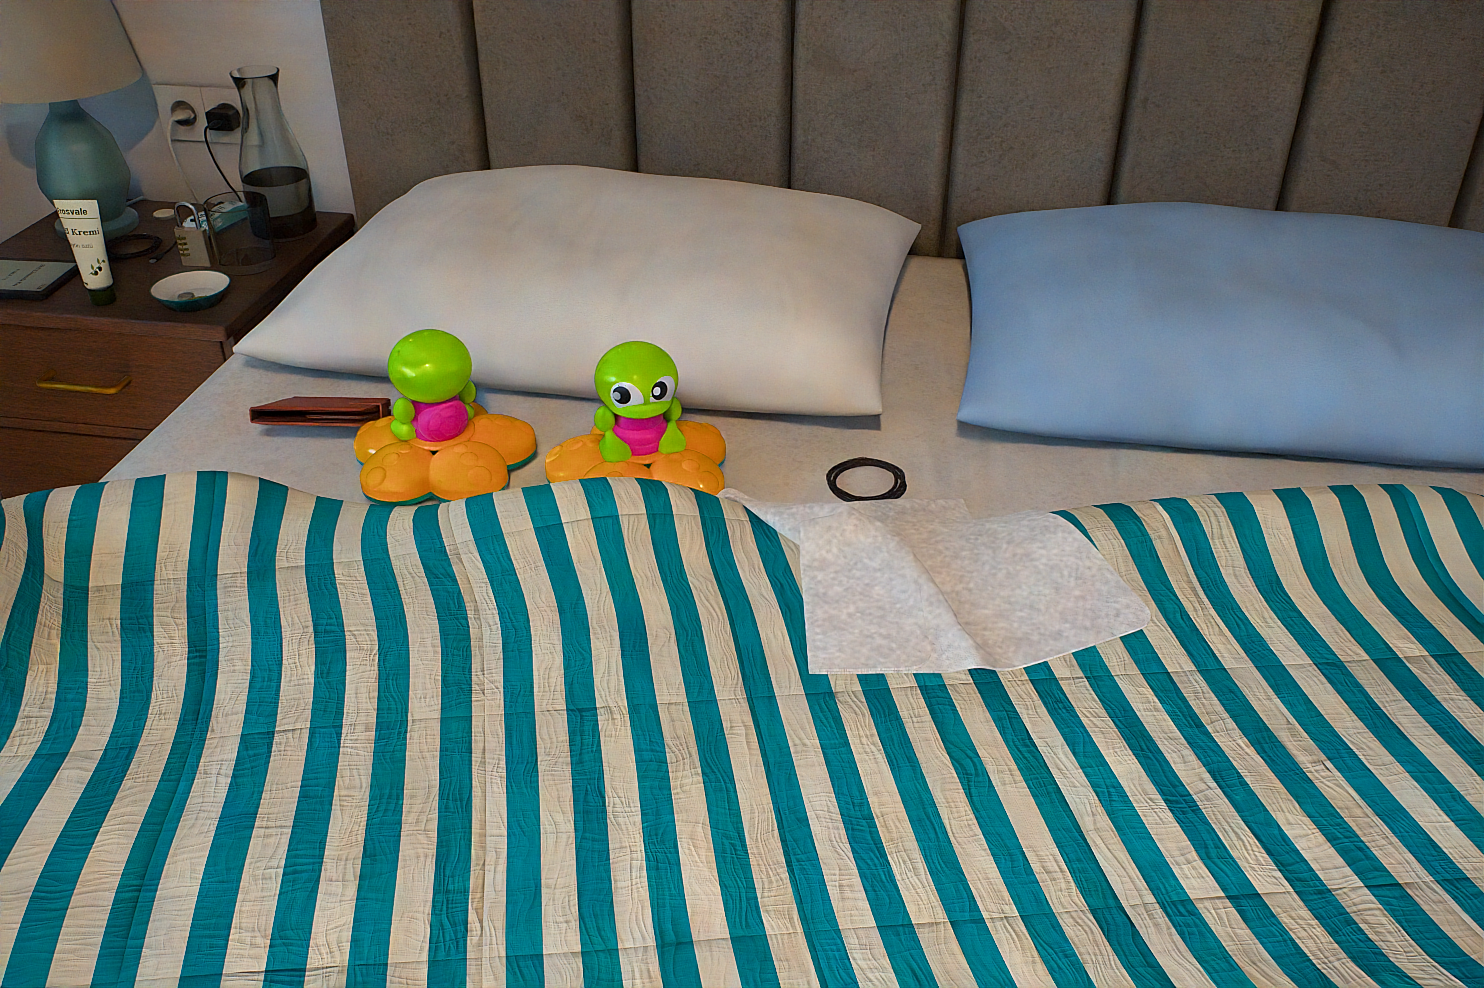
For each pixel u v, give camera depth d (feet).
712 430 4.239
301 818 2.746
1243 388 4.134
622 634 3.256
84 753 2.903
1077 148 5.542
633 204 5.027
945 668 3.143
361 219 6.263
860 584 3.404
